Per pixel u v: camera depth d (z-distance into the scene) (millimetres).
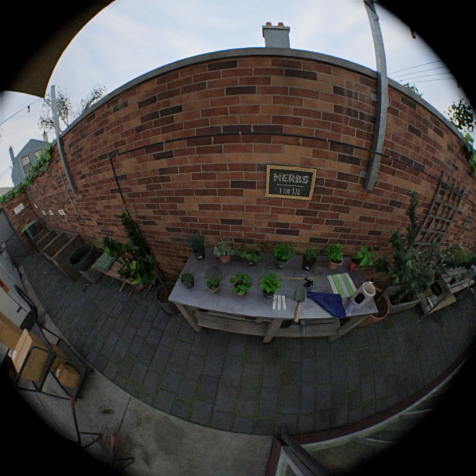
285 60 534
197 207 1309
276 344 1368
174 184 1211
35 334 505
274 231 1312
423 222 840
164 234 1589
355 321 933
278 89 673
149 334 1450
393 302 1231
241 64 601
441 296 859
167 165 1115
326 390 822
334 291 1004
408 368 551
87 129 935
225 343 1420
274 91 687
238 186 1133
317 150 856
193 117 867
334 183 957
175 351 1316
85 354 993
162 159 1089
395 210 906
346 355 1074
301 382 971
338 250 1061
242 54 542
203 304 1022
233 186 1140
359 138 713
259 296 1059
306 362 1138
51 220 2324
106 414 474
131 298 1857
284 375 1066
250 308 984
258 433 575
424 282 610
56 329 1081
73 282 1928
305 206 1119
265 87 681
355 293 855
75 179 1355
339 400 679
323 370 1016
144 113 861
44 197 1828
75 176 1325
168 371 1112
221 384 1041
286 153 920
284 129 827
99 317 1508
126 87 697
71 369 628
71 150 1091
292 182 1024
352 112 626
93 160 1157
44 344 483
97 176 1277
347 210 1049
